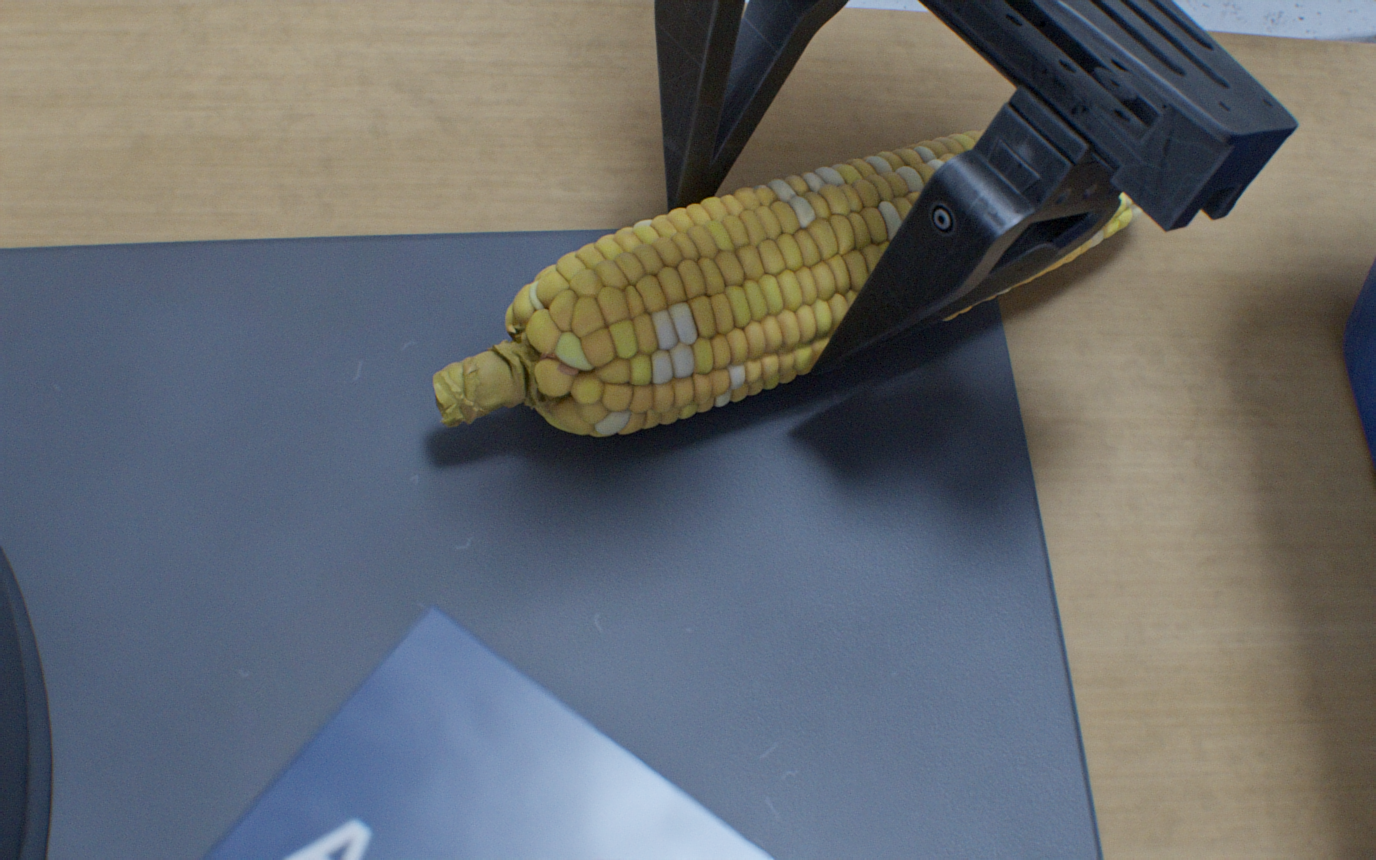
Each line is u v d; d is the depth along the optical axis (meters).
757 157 0.438
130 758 0.343
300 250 0.410
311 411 0.388
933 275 0.328
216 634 0.359
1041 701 0.368
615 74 0.448
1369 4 0.734
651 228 0.371
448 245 0.414
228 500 0.375
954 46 0.465
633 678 0.363
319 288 0.405
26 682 0.336
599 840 0.175
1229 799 0.362
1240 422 0.411
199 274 0.404
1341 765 0.368
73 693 0.349
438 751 0.178
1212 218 0.315
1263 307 0.430
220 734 0.348
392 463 0.383
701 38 0.353
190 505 0.373
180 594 0.362
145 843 0.334
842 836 0.349
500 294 0.409
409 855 0.172
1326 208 0.449
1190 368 0.418
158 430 0.382
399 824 0.174
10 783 0.302
